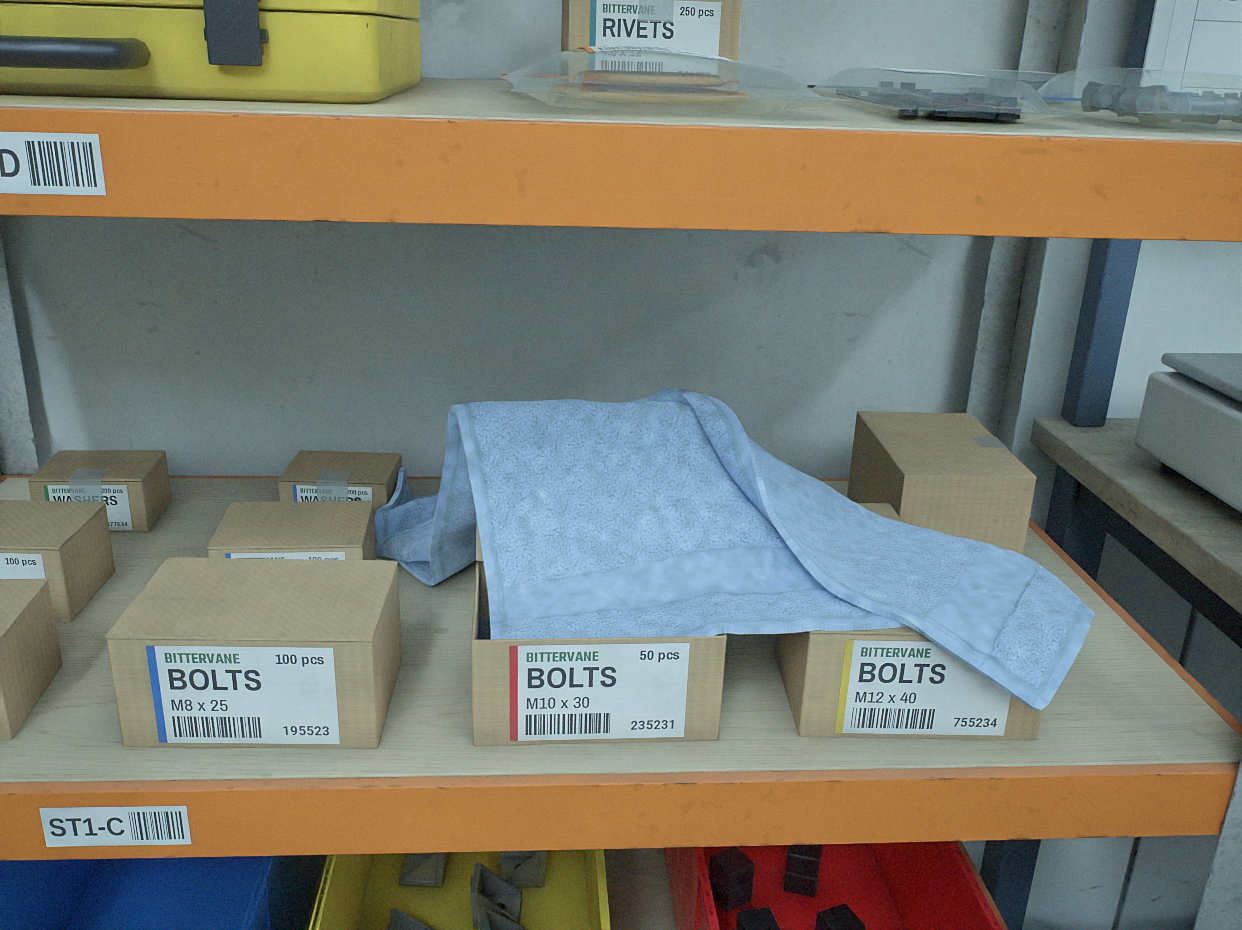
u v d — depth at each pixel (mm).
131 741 607
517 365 990
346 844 596
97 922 955
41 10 496
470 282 960
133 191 467
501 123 468
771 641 739
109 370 966
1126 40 925
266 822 588
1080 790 618
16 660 617
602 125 471
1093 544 1005
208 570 657
